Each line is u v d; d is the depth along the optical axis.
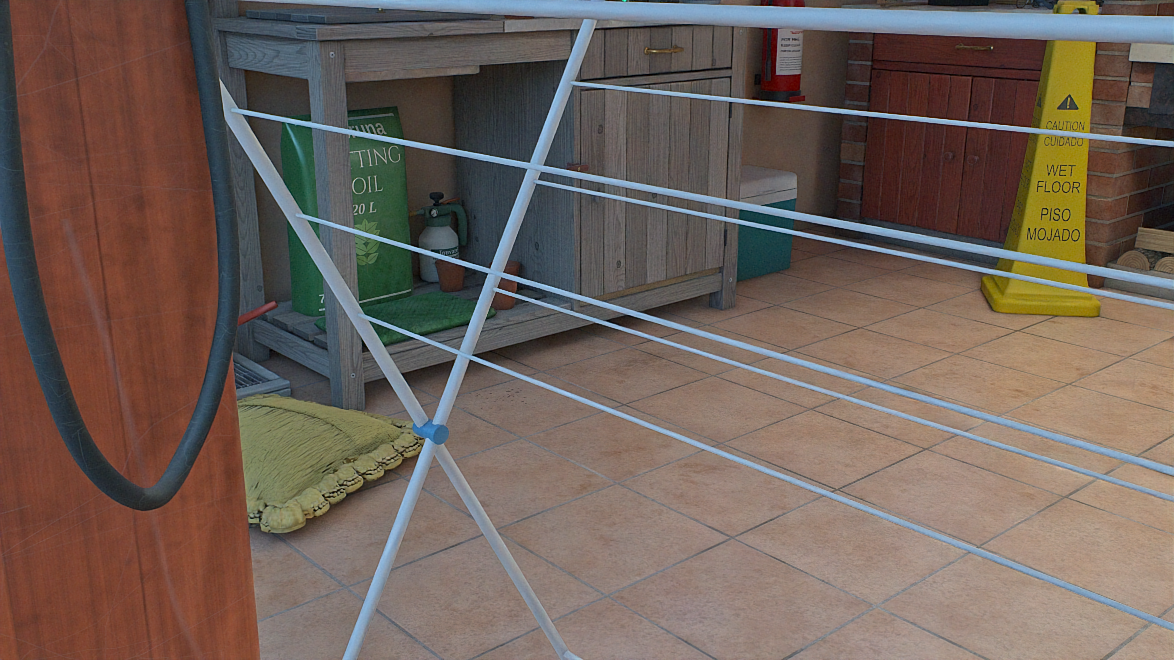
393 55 2.656
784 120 4.504
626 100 3.153
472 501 1.438
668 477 2.446
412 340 2.883
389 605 1.960
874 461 2.528
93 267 0.360
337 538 2.188
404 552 2.135
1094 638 1.873
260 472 2.260
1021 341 3.332
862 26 0.524
